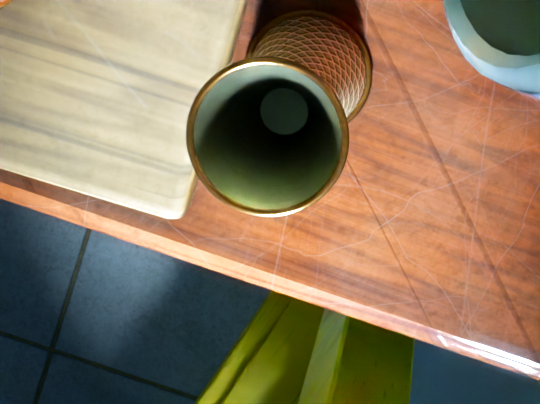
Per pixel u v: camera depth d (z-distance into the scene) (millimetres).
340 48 474
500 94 494
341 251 507
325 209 504
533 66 158
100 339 1472
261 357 1236
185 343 1469
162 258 1451
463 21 179
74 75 479
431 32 490
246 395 1243
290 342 1232
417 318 512
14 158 485
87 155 484
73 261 1455
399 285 509
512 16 188
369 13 490
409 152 499
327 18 488
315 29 476
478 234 504
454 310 511
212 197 505
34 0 474
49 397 1487
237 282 1454
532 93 166
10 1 471
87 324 1469
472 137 497
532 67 159
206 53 476
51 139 484
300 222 506
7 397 1488
